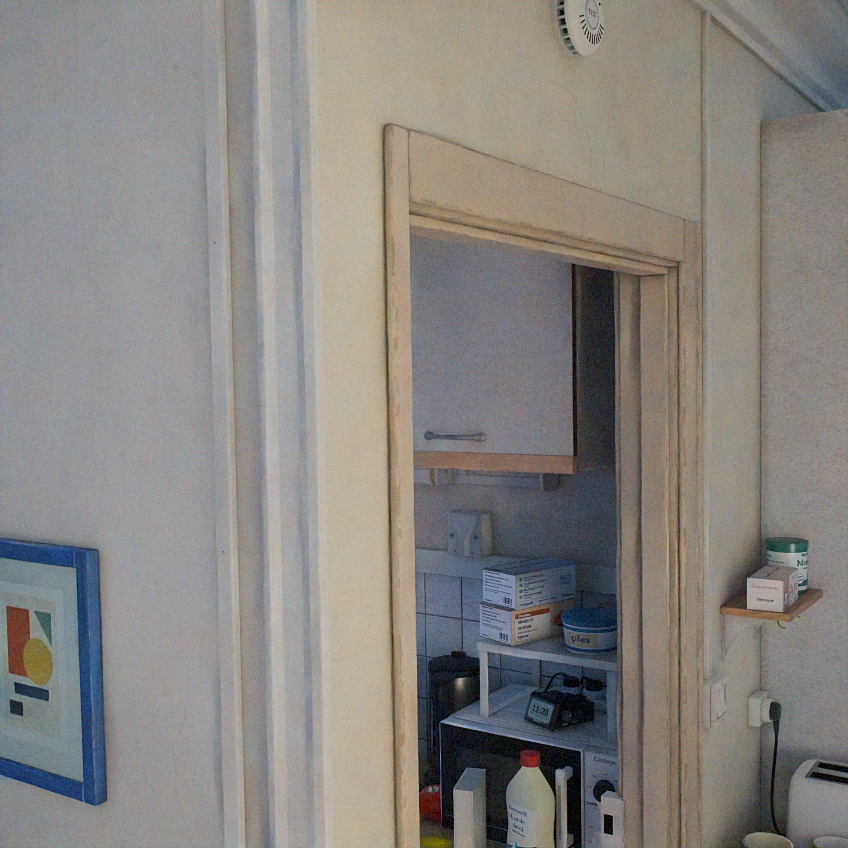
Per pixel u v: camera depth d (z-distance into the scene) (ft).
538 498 8.247
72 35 3.922
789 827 6.837
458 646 8.708
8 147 4.172
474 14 4.070
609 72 5.139
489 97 4.175
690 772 6.113
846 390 7.037
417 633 8.934
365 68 3.493
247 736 3.603
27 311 4.158
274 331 3.387
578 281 6.848
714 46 6.437
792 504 7.273
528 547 8.319
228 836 3.629
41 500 4.171
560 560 7.841
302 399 3.336
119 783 3.994
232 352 3.544
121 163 3.809
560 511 8.145
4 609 4.271
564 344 6.825
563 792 6.788
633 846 6.238
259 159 3.359
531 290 6.939
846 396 7.039
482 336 7.167
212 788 3.713
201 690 3.718
